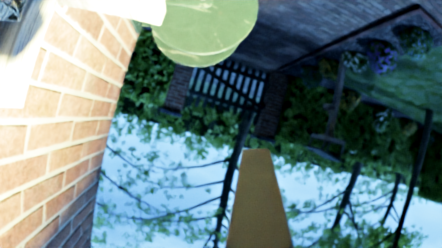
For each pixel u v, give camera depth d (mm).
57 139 489
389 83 3201
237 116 15486
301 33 2814
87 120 676
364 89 3935
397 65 2532
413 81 2734
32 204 392
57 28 363
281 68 4361
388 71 2202
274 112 4722
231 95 4689
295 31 2817
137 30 881
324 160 16175
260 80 4739
